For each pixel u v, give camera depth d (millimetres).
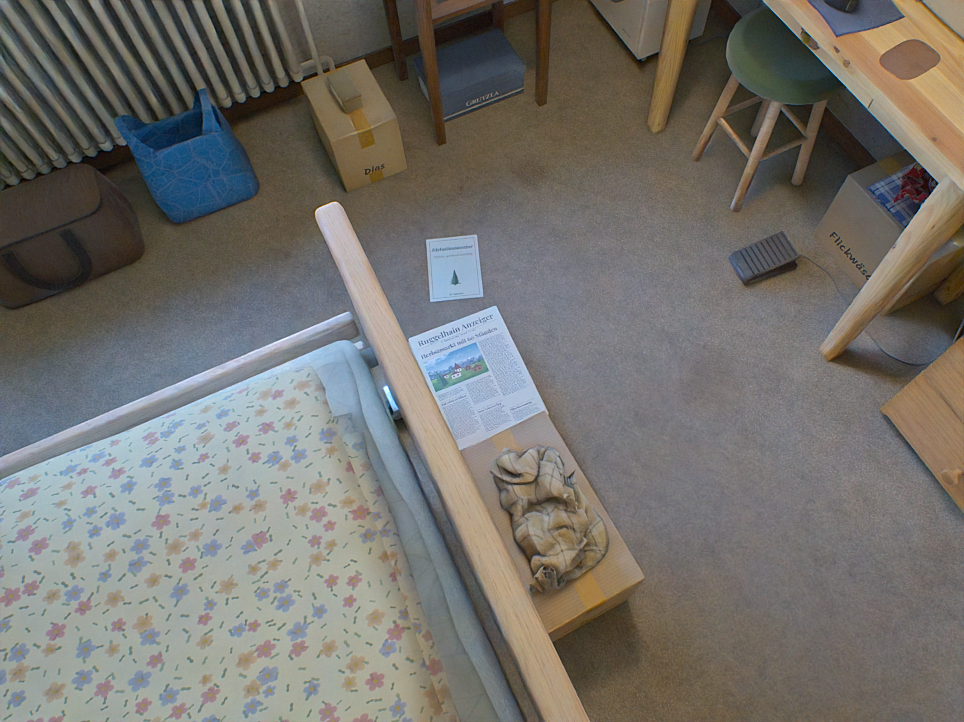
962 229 1785
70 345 2048
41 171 2121
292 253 2154
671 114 2328
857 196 1873
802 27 1464
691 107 2337
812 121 1969
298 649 1066
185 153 2015
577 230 2147
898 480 1782
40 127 2057
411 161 2288
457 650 1158
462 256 2122
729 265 2072
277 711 1020
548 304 2041
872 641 1626
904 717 1558
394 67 2472
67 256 2019
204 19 1966
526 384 1766
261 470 1193
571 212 2176
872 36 1408
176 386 1447
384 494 1275
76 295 2121
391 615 1085
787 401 1884
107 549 1148
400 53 2346
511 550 1471
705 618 1662
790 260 1997
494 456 1560
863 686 1588
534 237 2142
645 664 1625
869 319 1741
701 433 1856
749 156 2004
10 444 1923
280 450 1208
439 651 1159
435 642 1165
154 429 1277
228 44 2184
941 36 1400
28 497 1217
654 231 2134
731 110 2079
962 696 1571
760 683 1599
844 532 1733
